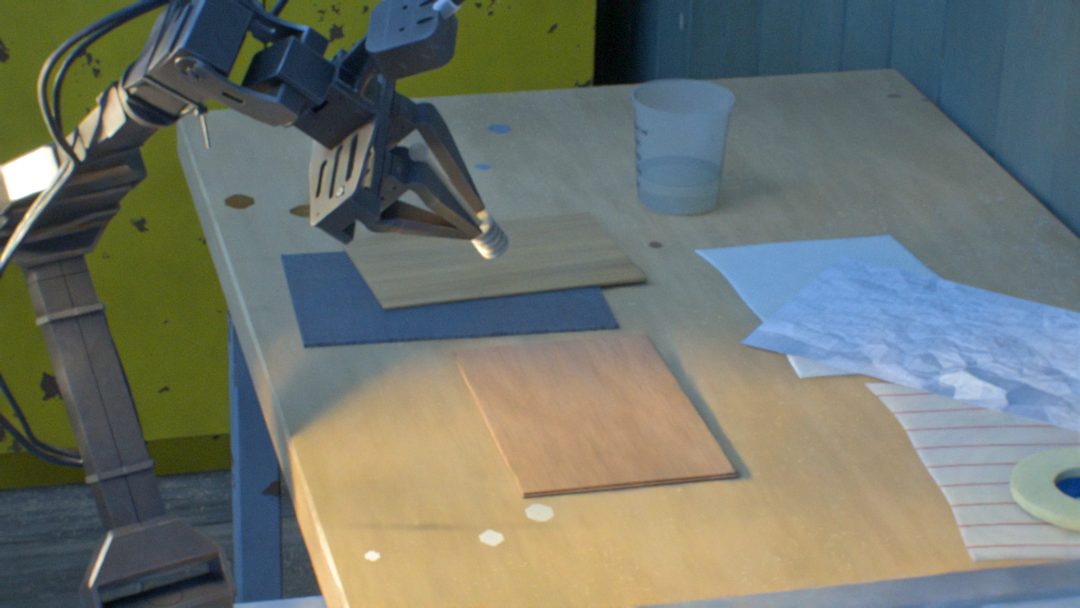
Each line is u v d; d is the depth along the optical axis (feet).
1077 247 7.650
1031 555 6.008
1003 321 7.165
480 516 6.116
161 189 11.536
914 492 6.274
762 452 6.441
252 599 8.968
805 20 10.005
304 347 6.911
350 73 5.202
